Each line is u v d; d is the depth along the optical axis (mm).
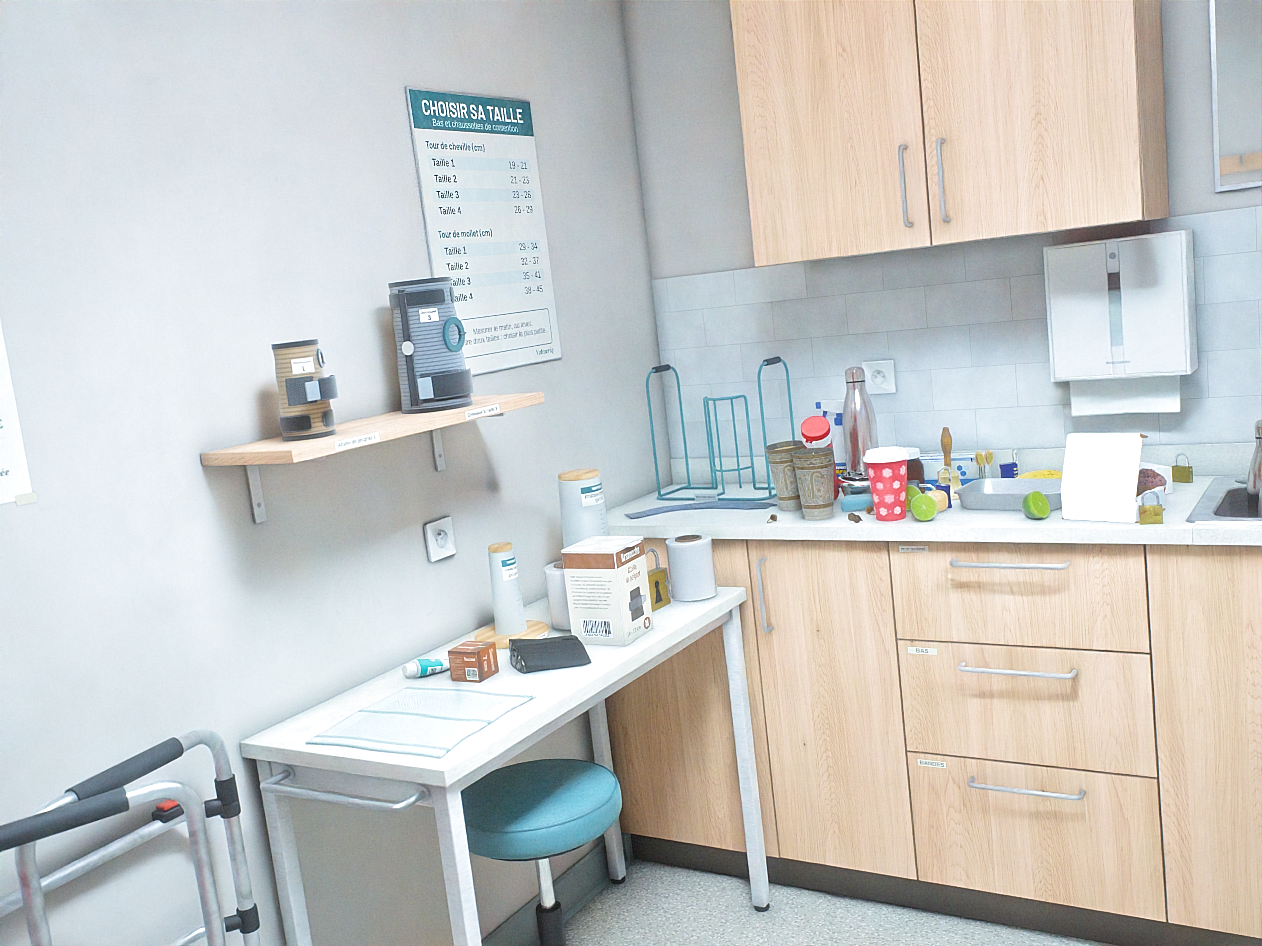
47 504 1840
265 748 2095
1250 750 2300
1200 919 2408
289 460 1960
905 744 2666
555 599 2570
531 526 2853
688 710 2937
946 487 2665
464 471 2652
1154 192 2494
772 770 2847
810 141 2697
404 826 2478
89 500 1898
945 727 2604
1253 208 2561
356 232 2390
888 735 2677
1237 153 2553
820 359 3116
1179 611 2317
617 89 3200
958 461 2845
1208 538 2246
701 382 3306
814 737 2773
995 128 2492
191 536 2054
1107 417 2786
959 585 2528
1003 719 2535
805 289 3101
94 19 1923
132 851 1954
